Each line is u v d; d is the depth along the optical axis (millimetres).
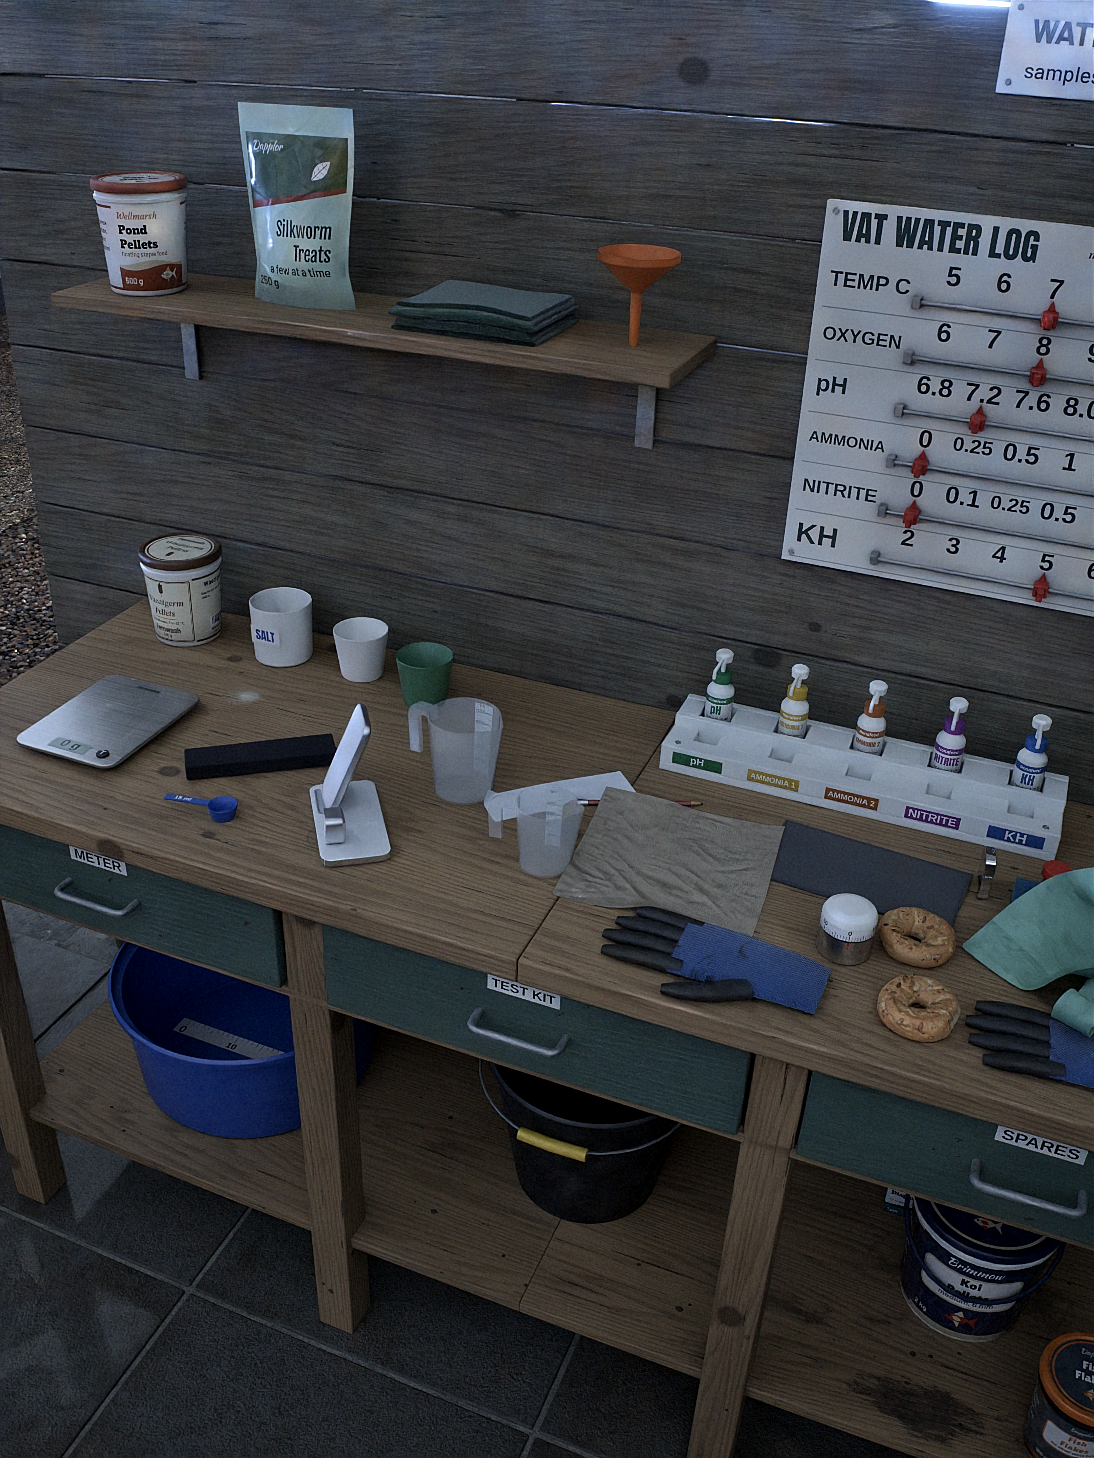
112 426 2113
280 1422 1880
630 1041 1471
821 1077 1388
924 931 1480
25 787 1712
